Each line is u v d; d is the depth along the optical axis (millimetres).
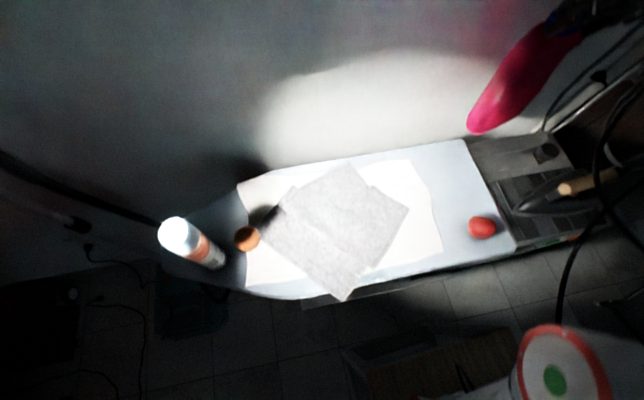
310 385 1365
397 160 818
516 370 358
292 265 696
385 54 590
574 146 1278
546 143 838
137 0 410
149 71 518
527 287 1560
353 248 696
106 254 1352
